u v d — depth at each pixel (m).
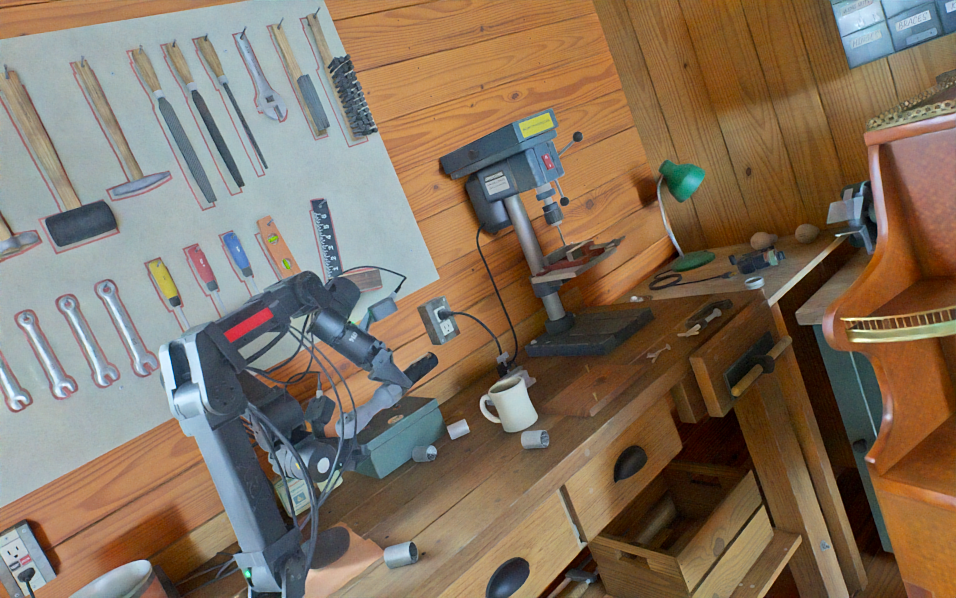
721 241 2.270
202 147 1.403
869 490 1.697
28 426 1.175
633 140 2.321
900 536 0.824
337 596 1.013
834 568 1.715
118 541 1.269
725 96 2.051
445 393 1.723
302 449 1.050
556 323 1.764
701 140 2.171
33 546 1.150
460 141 1.860
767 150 2.023
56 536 1.211
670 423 1.374
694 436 2.364
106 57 1.309
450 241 1.806
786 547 1.647
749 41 1.931
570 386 1.422
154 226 1.331
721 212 2.224
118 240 1.290
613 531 1.763
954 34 1.575
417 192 1.757
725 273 1.904
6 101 1.202
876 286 0.811
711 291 1.847
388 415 1.501
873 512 1.715
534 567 1.122
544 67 2.090
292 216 1.507
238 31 1.474
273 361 1.449
